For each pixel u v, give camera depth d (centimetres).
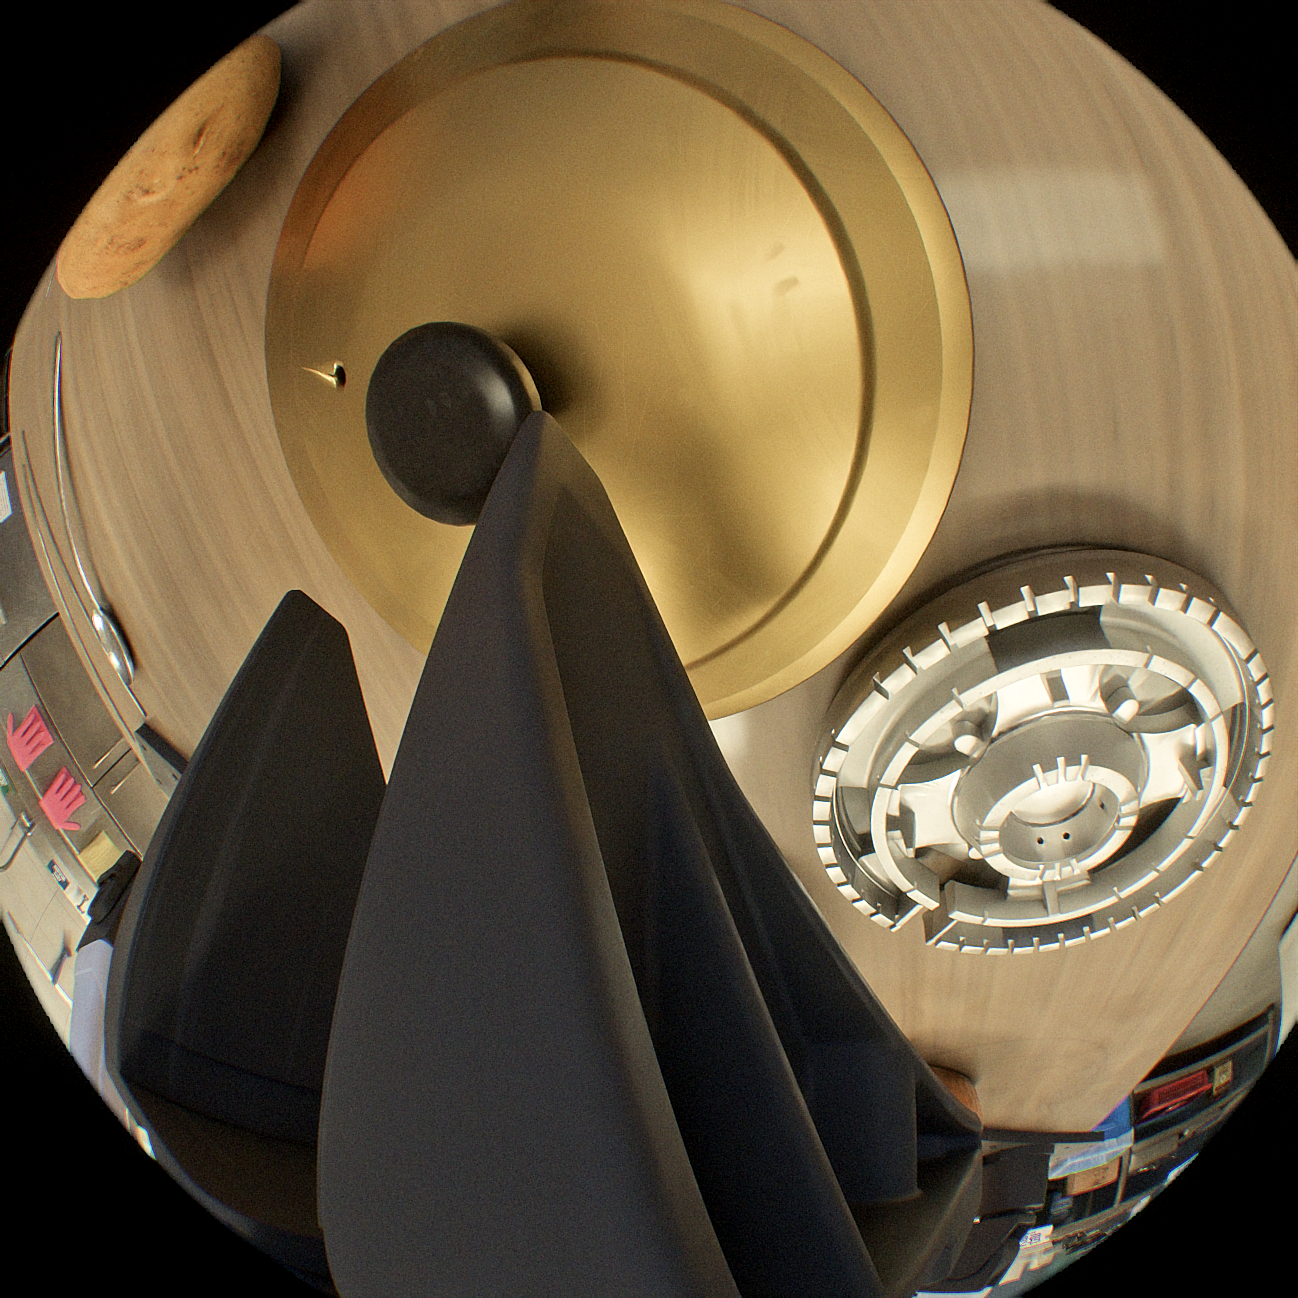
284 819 7.1
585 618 5.0
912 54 6.6
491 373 7.8
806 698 14.5
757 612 11.7
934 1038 22.5
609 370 9.4
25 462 21.9
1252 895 13.5
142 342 14.1
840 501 10.1
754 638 12.3
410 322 9.8
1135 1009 18.4
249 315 12.7
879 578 11.2
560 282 8.8
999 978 18.9
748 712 15.2
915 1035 22.7
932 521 10.4
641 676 5.6
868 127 7.1
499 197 8.2
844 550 10.8
